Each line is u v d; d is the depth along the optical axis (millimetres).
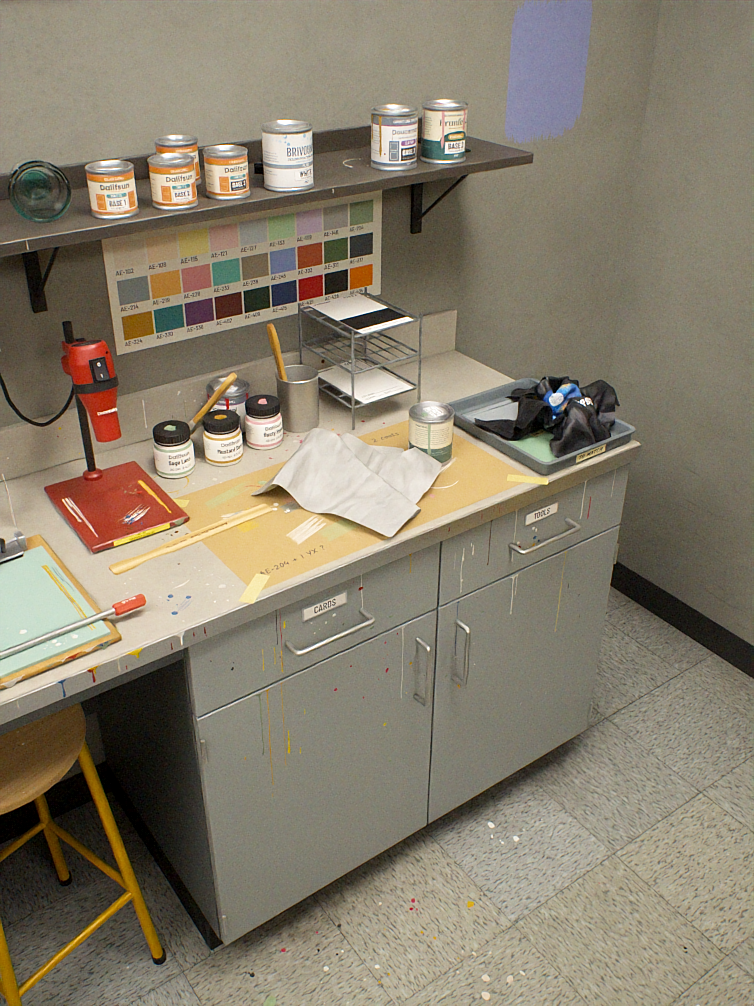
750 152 2203
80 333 1779
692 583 2750
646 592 2907
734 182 2259
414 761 1974
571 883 2109
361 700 1783
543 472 1815
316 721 1732
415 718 1910
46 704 1345
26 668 1337
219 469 1837
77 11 1543
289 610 1569
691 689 2631
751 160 2207
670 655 2751
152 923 1894
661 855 2170
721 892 2090
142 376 1893
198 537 1632
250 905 1855
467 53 2015
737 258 2314
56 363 1777
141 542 1626
